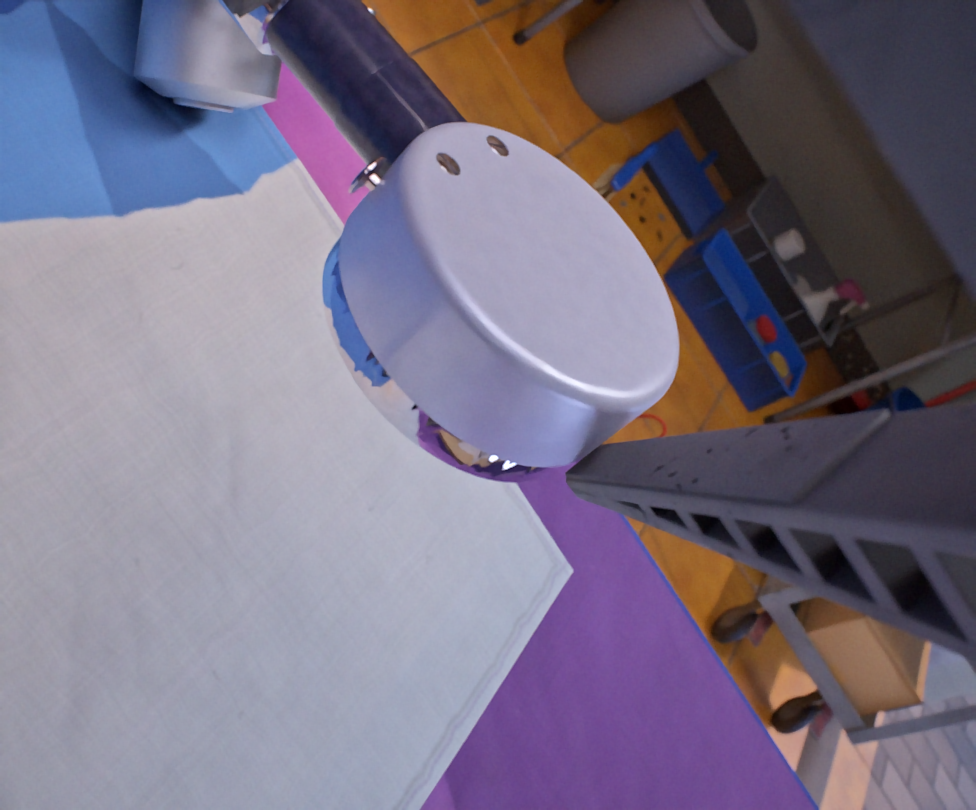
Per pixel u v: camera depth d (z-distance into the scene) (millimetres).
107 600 320
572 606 477
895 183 2937
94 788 297
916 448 114
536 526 478
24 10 374
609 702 472
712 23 2447
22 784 283
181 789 316
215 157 417
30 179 352
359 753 366
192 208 399
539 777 425
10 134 353
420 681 398
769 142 3031
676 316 2631
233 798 327
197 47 369
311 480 394
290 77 467
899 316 3100
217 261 399
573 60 2665
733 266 2747
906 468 112
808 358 3125
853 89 61
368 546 403
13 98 358
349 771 361
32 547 309
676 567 2242
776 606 2107
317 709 361
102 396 344
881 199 2972
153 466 348
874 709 2144
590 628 481
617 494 171
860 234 3041
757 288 2749
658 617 521
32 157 356
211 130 420
